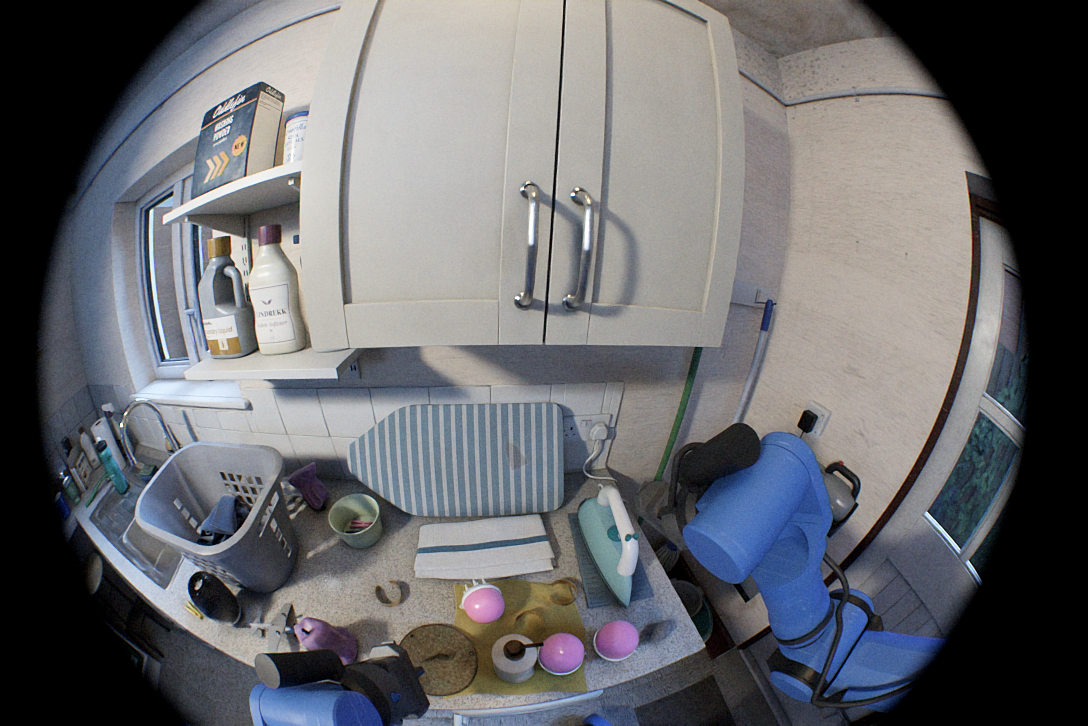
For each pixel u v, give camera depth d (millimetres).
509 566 541
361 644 328
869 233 384
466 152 261
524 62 215
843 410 535
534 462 707
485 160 269
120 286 297
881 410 404
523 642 309
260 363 396
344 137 217
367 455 639
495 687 302
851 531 425
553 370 730
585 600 481
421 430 667
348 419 669
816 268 601
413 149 248
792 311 720
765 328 714
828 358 593
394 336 322
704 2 285
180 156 270
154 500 229
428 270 308
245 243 435
